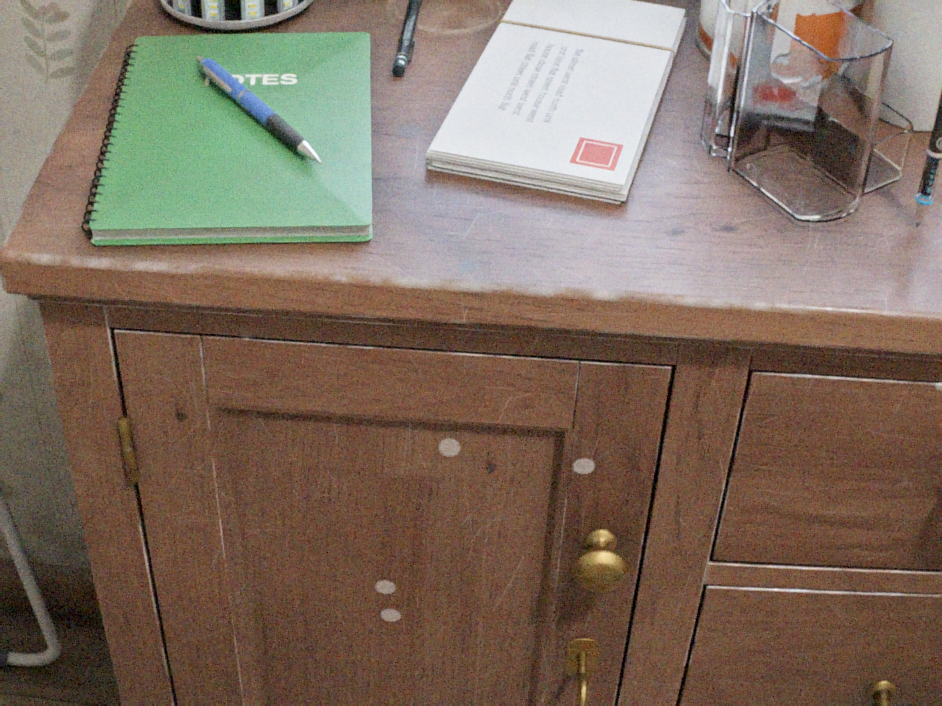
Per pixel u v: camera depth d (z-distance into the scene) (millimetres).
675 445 854
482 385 836
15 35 1217
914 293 779
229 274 776
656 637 964
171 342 830
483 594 950
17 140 1285
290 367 836
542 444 872
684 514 889
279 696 1042
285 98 883
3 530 1394
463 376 833
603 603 946
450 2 1009
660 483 874
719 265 791
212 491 903
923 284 785
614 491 882
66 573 1640
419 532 916
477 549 922
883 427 838
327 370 836
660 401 835
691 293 772
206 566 948
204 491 904
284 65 913
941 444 844
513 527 914
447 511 903
